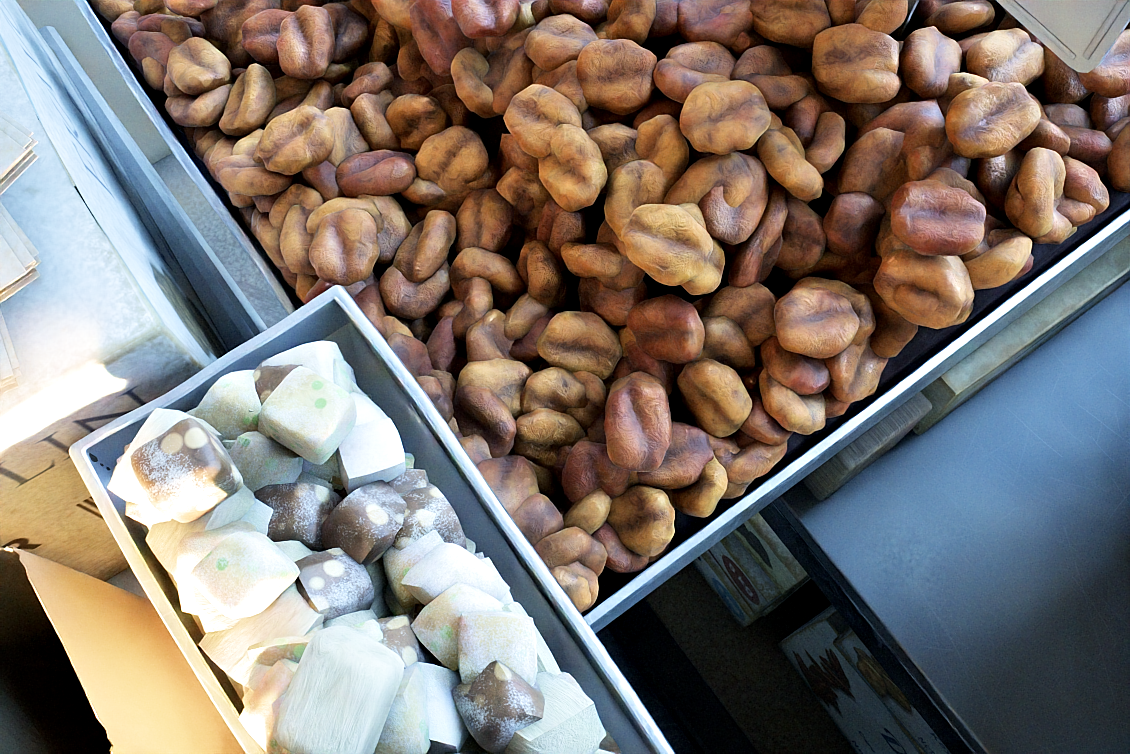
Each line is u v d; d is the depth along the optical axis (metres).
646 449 0.446
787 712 1.291
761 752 1.276
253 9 0.556
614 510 0.466
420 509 0.388
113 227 0.499
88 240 0.449
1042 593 0.605
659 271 0.416
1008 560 0.611
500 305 0.497
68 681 0.574
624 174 0.447
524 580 0.423
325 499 0.389
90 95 0.734
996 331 0.565
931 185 0.432
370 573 0.387
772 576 1.081
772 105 0.455
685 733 1.451
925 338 0.482
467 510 0.432
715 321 0.461
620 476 0.459
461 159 0.496
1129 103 0.484
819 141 0.452
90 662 0.430
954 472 0.629
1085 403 0.642
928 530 0.618
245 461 0.392
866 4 0.473
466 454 0.410
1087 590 0.605
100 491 0.405
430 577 0.360
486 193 0.498
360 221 0.474
